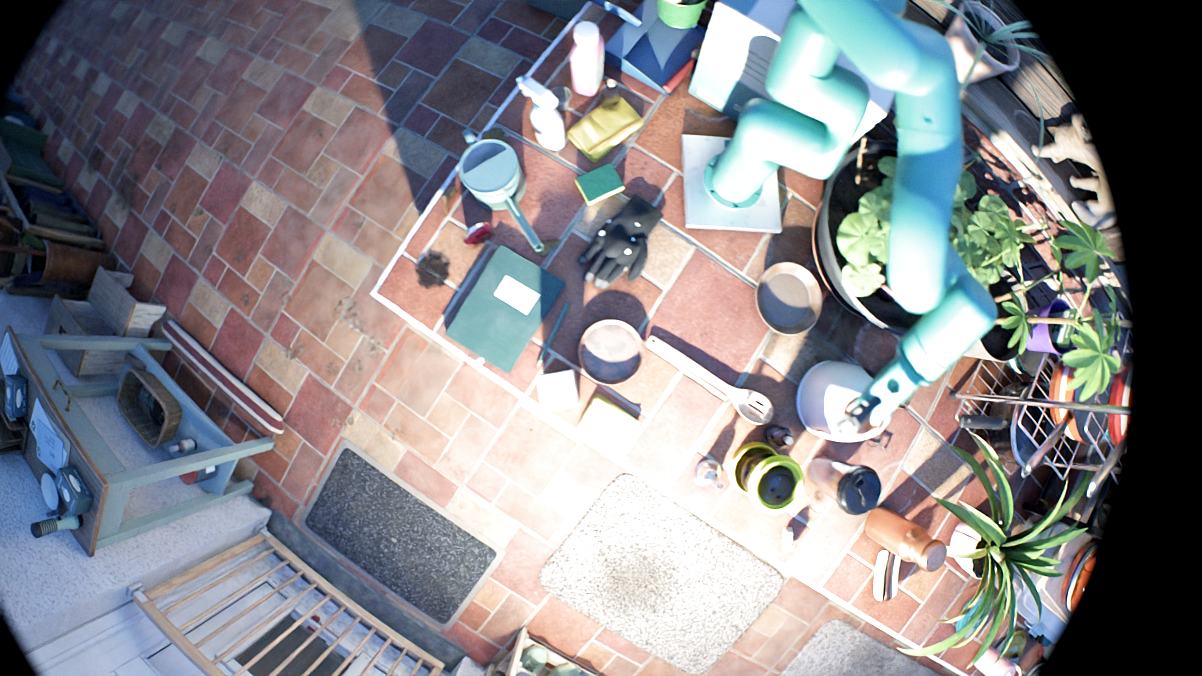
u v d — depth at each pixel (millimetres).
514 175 926
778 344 989
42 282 1448
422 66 1710
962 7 476
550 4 1600
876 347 963
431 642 1698
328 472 1738
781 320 982
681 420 1010
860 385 787
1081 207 541
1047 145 538
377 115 1729
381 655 1614
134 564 1052
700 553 1599
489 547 1673
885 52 370
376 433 1721
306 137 1758
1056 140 510
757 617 1574
